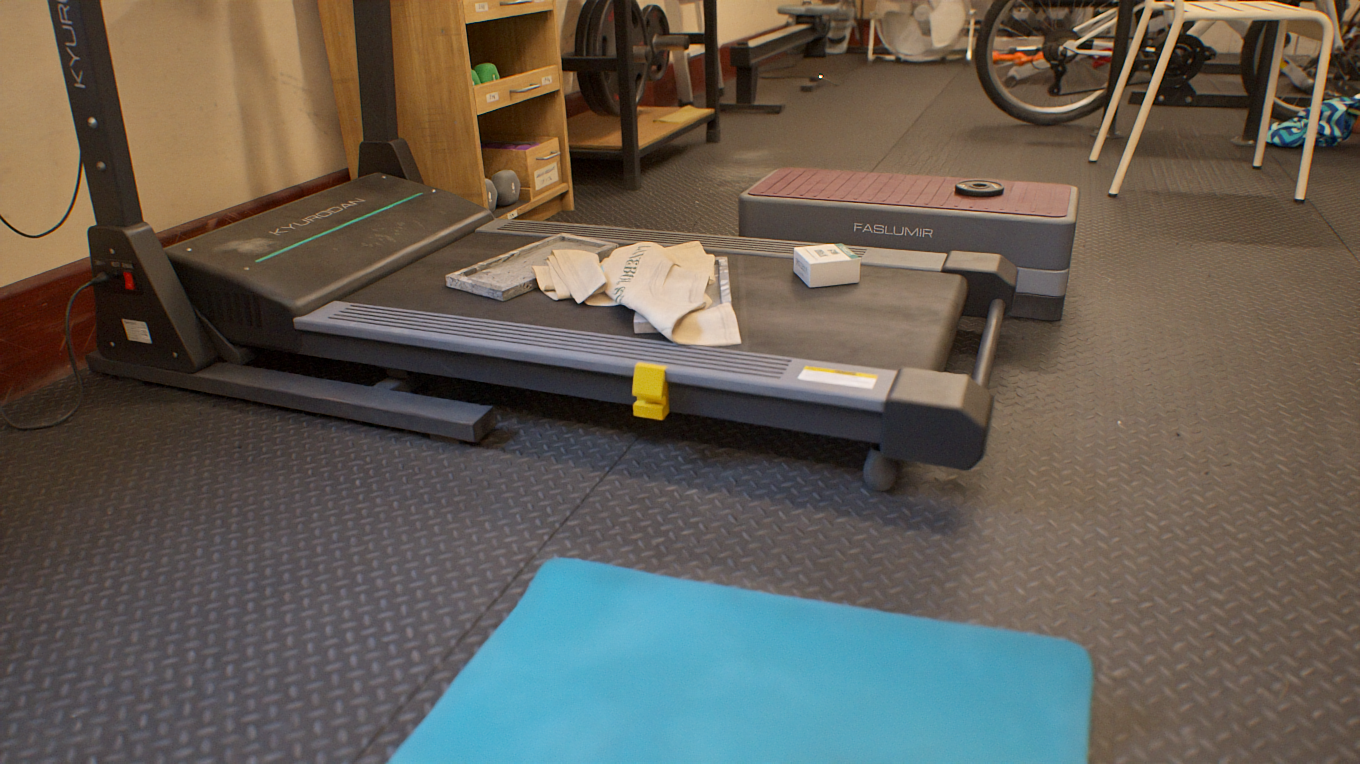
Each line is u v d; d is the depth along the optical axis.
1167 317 1.719
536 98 2.470
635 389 1.271
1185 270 1.948
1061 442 1.319
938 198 1.793
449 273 1.683
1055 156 2.963
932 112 3.762
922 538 1.125
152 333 1.548
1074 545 1.098
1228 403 1.403
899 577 1.059
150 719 0.902
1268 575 1.030
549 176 2.468
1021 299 1.731
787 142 3.317
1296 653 0.917
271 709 0.910
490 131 2.569
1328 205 2.356
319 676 0.950
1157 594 1.010
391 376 1.526
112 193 1.455
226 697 0.927
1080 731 0.816
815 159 3.047
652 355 1.297
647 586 1.022
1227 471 1.230
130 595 1.084
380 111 2.018
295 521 1.216
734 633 0.958
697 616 0.980
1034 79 4.498
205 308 1.574
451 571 1.105
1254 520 1.126
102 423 1.502
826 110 3.894
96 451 1.415
